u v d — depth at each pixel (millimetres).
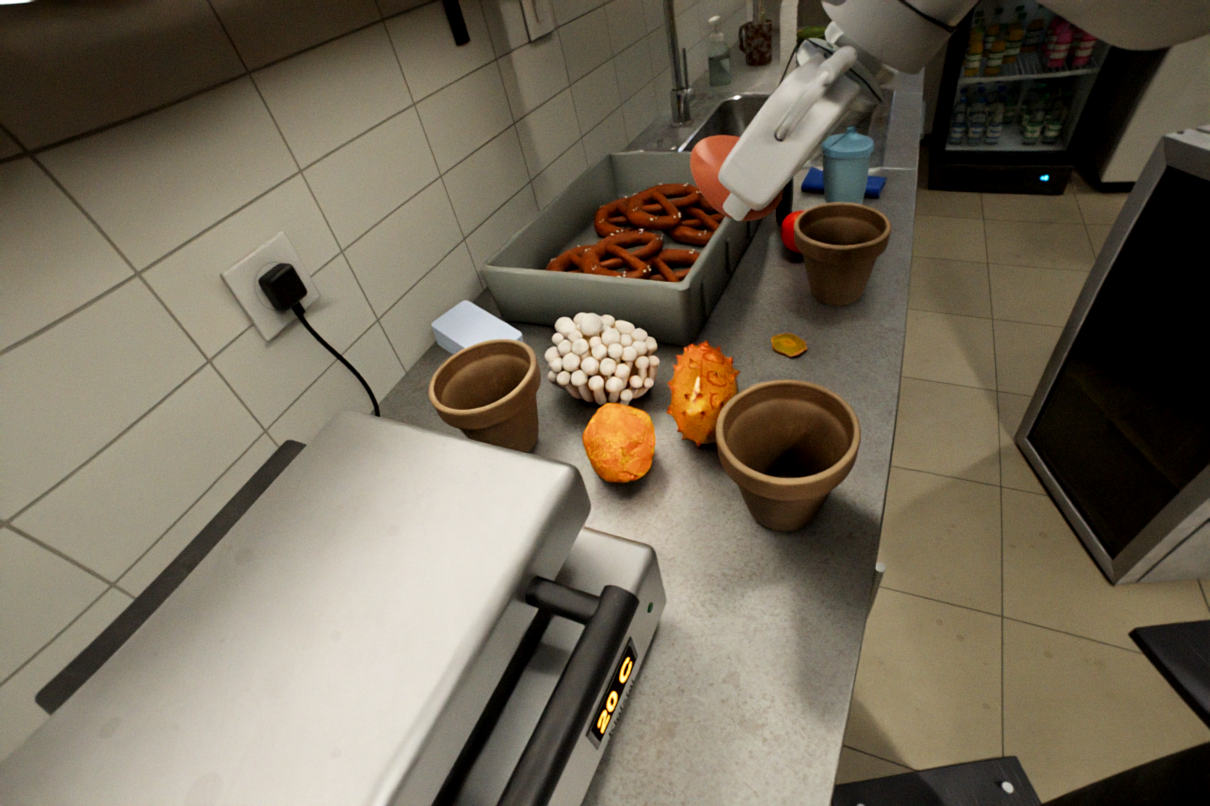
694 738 383
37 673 434
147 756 265
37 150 383
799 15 2756
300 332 606
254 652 297
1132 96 2174
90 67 400
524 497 341
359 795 235
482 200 841
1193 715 1024
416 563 321
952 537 1384
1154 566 1139
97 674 306
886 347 621
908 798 1010
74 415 426
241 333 543
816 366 622
